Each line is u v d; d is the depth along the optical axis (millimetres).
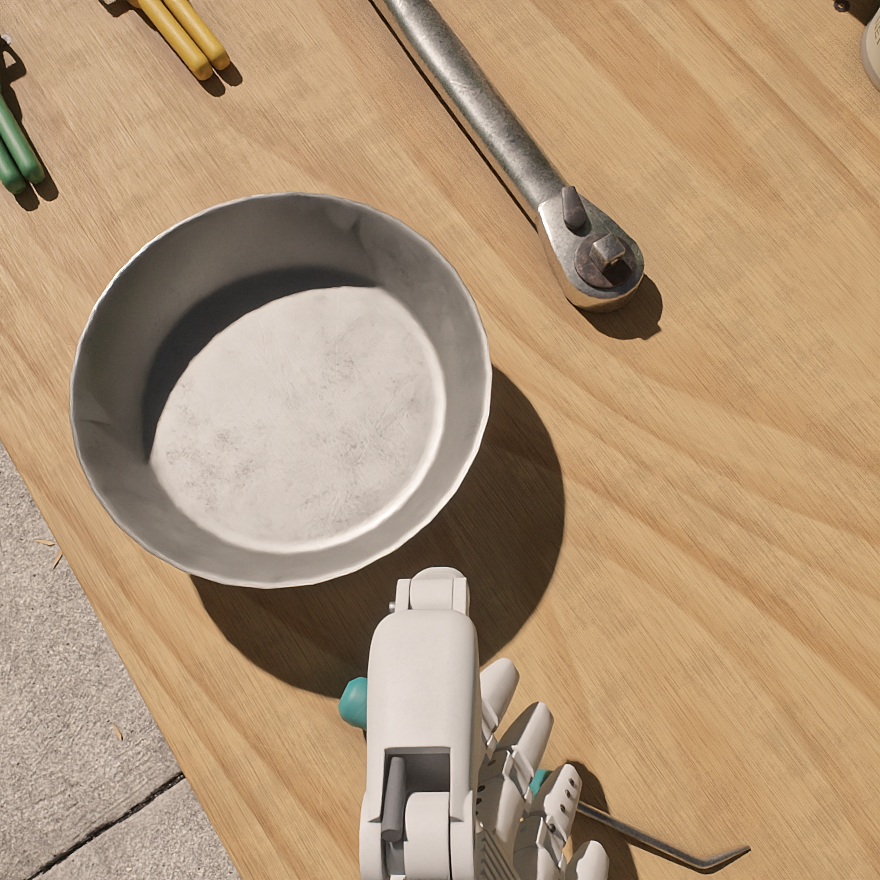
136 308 332
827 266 363
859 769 308
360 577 331
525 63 395
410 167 382
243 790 311
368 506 325
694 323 357
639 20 401
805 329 355
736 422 345
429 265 326
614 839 303
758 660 319
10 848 1035
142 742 1065
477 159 382
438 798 137
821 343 353
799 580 327
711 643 321
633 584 328
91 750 1064
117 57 402
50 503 343
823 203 371
